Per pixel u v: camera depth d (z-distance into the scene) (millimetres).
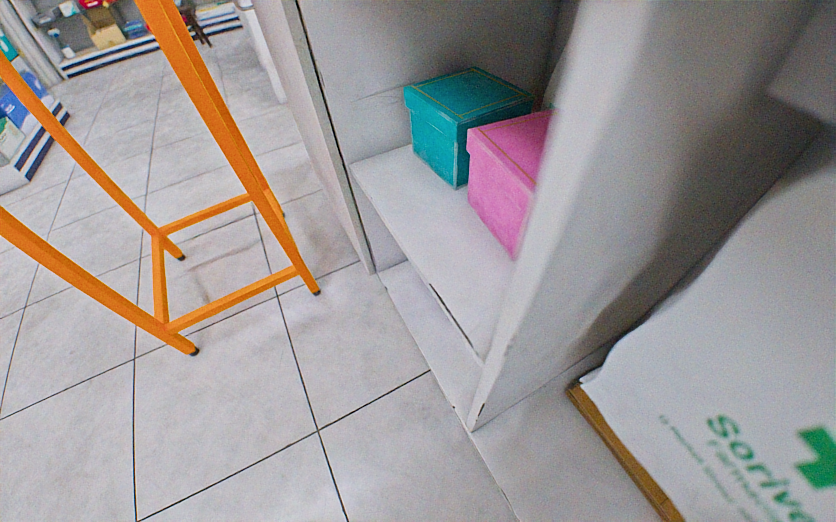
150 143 1465
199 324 828
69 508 560
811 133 267
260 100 1680
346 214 663
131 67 2283
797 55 116
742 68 108
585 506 479
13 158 1269
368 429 657
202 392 714
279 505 575
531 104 429
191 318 688
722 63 98
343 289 881
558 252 144
